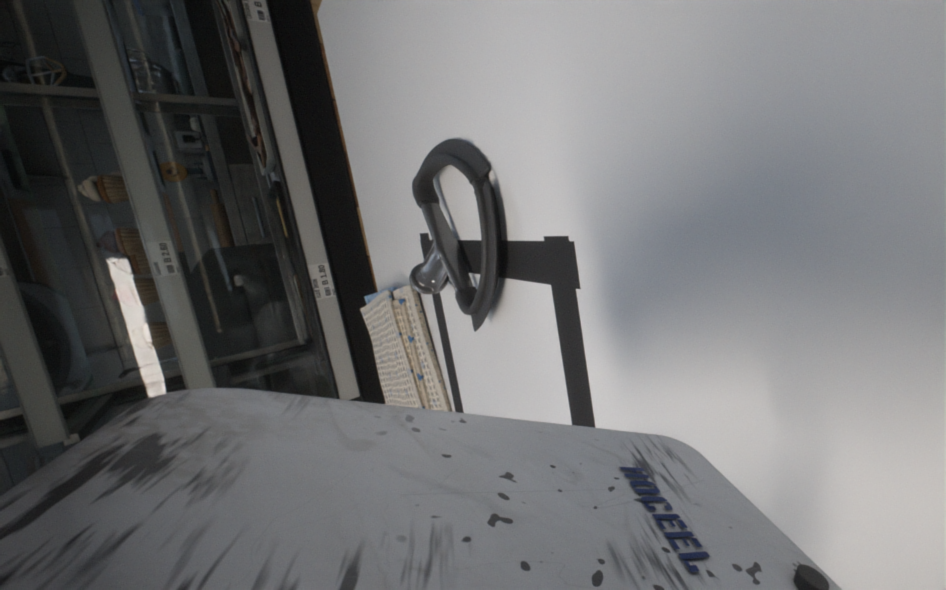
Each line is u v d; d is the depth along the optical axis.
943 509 0.113
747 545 0.057
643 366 0.192
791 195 0.126
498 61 0.231
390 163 0.409
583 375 0.230
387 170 0.420
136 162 0.689
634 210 0.176
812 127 0.118
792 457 0.144
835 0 0.108
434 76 0.296
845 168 0.114
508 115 0.234
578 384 0.236
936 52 0.096
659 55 0.152
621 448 0.073
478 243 0.296
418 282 0.334
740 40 0.129
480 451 0.056
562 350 0.241
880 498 0.125
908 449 0.116
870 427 0.123
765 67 0.125
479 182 0.259
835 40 0.110
